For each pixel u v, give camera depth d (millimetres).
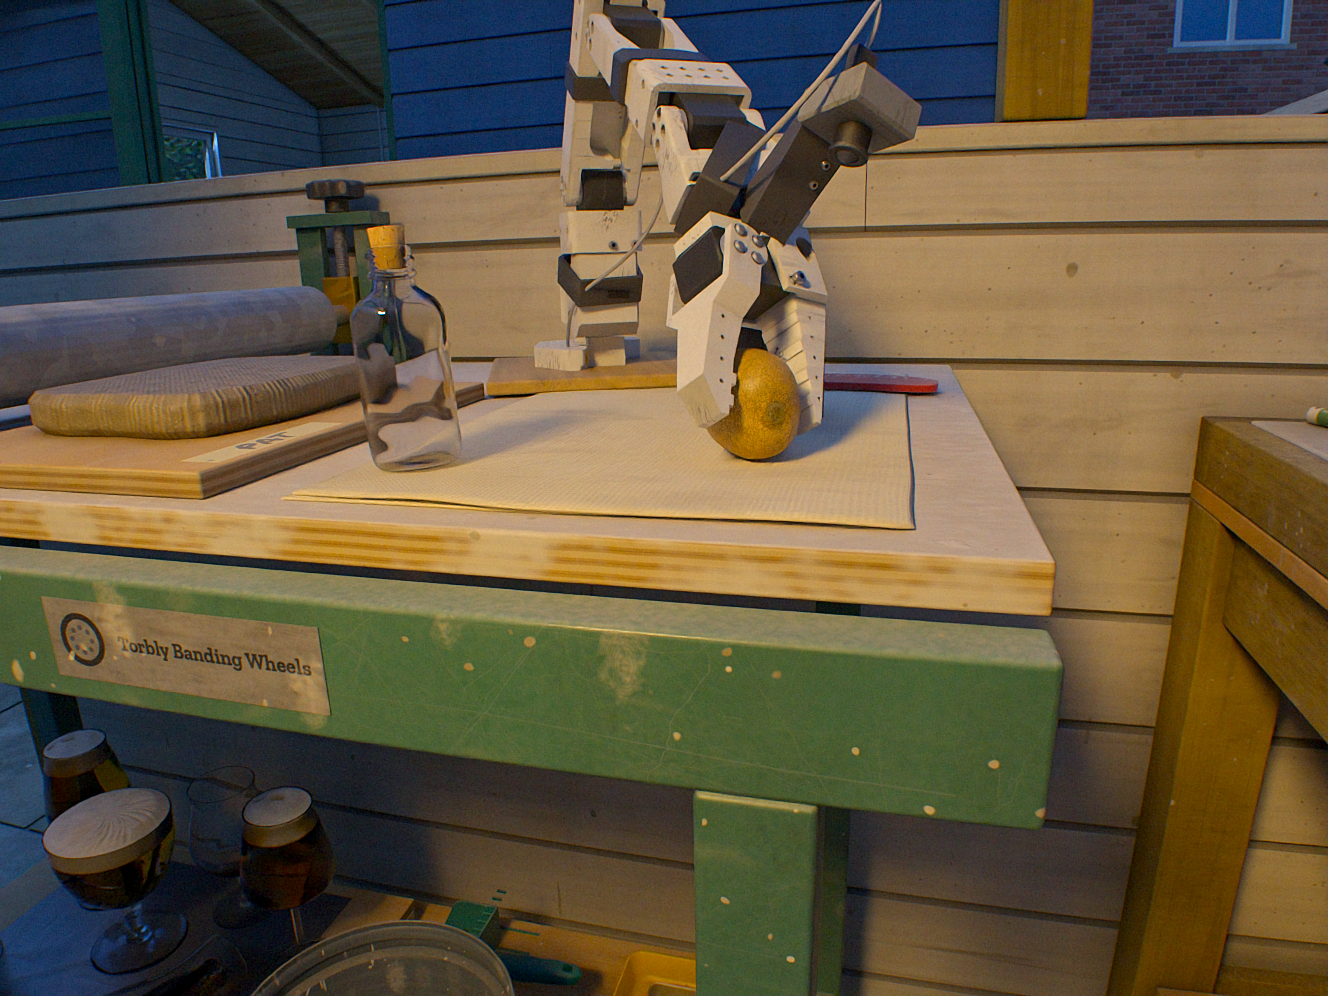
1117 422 757
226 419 410
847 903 965
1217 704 723
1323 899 819
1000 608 252
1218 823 750
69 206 994
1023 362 769
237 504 331
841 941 858
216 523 321
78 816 845
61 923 917
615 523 293
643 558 278
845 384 554
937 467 357
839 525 283
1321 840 805
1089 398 758
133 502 338
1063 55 692
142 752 1212
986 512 293
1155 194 702
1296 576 545
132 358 592
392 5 2330
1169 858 771
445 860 1108
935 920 941
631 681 261
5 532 355
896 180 753
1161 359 734
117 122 2586
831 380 563
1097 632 811
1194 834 759
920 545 261
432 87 2357
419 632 277
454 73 2330
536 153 831
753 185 377
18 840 1429
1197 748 738
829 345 807
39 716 1097
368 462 383
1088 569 798
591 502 307
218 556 1073
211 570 316
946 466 359
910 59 2031
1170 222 705
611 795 1010
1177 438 747
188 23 4746
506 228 859
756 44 2112
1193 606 731
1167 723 780
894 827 924
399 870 1136
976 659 232
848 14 2039
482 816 1071
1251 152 674
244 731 1143
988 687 232
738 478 339
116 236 987
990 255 749
